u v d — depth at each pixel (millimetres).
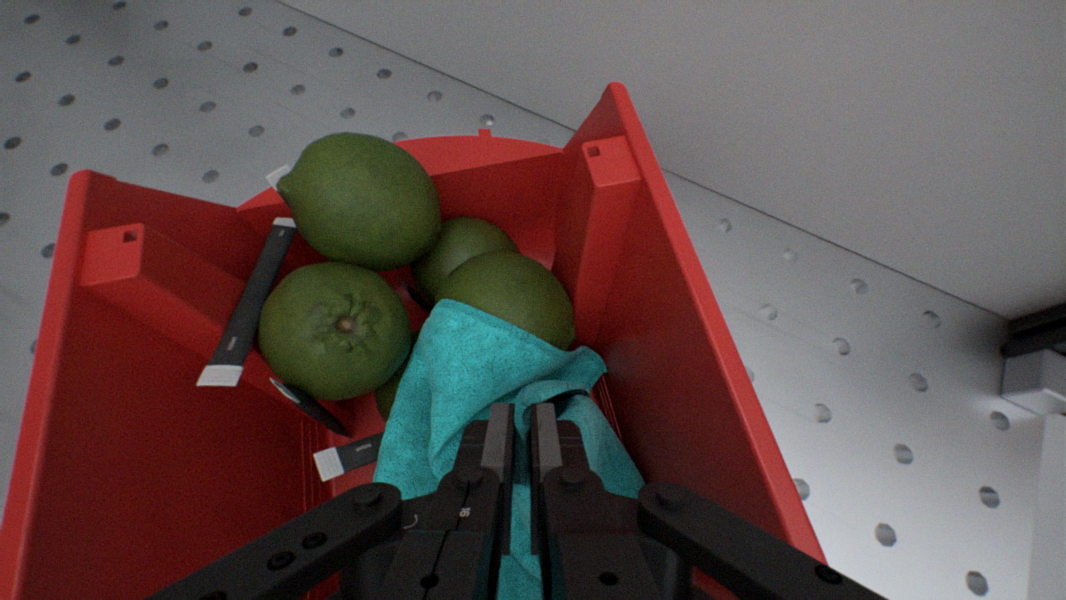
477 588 60
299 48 392
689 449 164
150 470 150
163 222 182
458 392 185
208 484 172
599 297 222
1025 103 204
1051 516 268
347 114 374
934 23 196
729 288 316
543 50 312
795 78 244
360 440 187
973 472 273
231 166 344
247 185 338
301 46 393
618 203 170
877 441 279
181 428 166
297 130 359
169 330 168
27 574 111
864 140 255
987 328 309
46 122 356
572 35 290
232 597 61
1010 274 281
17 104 362
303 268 187
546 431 113
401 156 202
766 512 124
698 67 267
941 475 272
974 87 208
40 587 113
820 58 230
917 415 285
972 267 290
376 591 79
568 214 202
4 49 384
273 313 174
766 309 319
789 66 241
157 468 153
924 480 271
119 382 147
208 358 187
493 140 254
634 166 164
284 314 171
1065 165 217
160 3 409
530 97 357
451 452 192
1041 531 265
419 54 379
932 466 274
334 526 75
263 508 199
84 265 145
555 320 202
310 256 275
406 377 211
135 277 144
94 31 394
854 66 225
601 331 244
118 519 136
